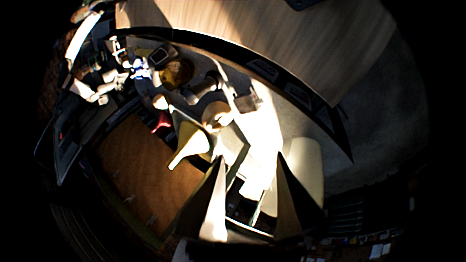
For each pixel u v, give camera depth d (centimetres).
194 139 45.9
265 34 12.6
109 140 45.7
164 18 14.8
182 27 16.1
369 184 84.0
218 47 71.2
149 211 38.0
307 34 9.6
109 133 47.5
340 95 12.5
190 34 87.9
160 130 217.2
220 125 31.5
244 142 39.8
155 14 13.9
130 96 64.9
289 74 63.2
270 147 35.0
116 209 24.6
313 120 21.9
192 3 11.1
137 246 97.4
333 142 21.7
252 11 10.3
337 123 33.0
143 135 57.6
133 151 50.4
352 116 66.5
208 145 49.8
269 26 11.3
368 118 54.7
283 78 67.4
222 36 15.5
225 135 42.4
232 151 48.0
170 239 140.7
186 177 54.7
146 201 40.2
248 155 44.3
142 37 26.2
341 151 21.5
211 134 46.3
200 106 37.8
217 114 28.7
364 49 5.2
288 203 7.0
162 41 24.7
